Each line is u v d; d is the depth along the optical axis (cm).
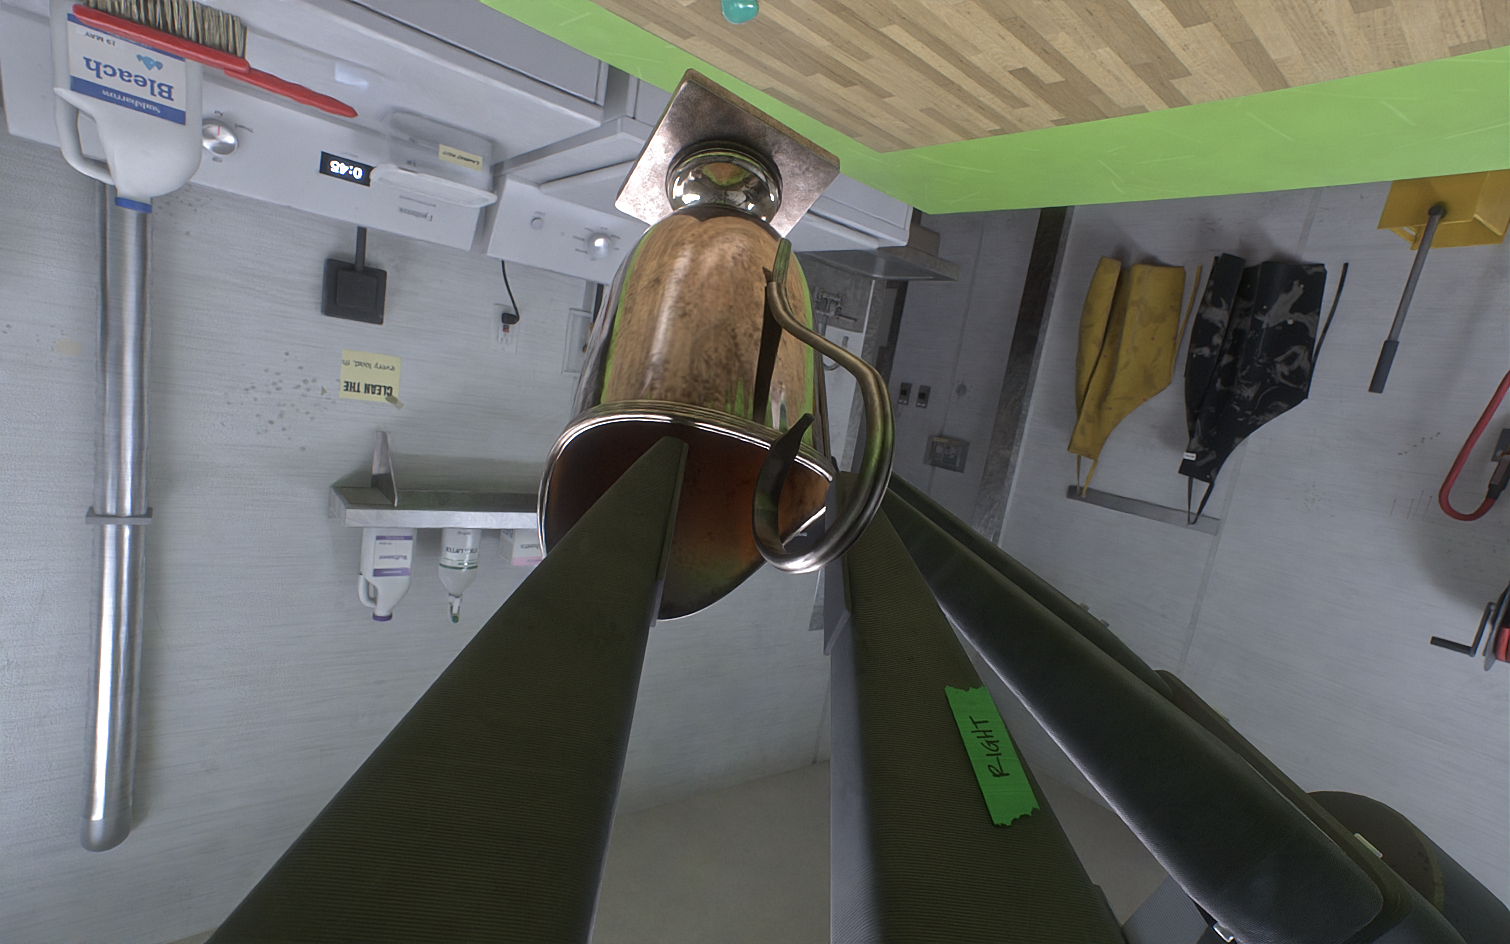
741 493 21.7
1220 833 14.2
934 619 12.9
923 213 387.8
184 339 145.4
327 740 179.7
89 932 160.3
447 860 8.2
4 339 131.4
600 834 9.0
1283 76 65.3
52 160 130.0
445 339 174.6
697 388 15.5
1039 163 96.9
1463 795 222.0
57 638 145.0
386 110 124.2
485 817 8.6
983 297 357.3
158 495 148.7
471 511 166.5
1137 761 14.8
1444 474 226.5
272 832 177.1
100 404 135.7
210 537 155.5
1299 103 70.0
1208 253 279.2
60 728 148.7
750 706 267.7
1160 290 290.3
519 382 187.9
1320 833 14.5
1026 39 66.1
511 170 153.6
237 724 167.0
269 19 93.6
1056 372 326.4
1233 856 14.2
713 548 21.2
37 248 131.2
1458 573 223.5
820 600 277.1
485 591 195.5
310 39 97.6
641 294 17.3
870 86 81.8
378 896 7.8
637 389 15.7
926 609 13.0
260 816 174.6
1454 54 59.0
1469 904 18.3
